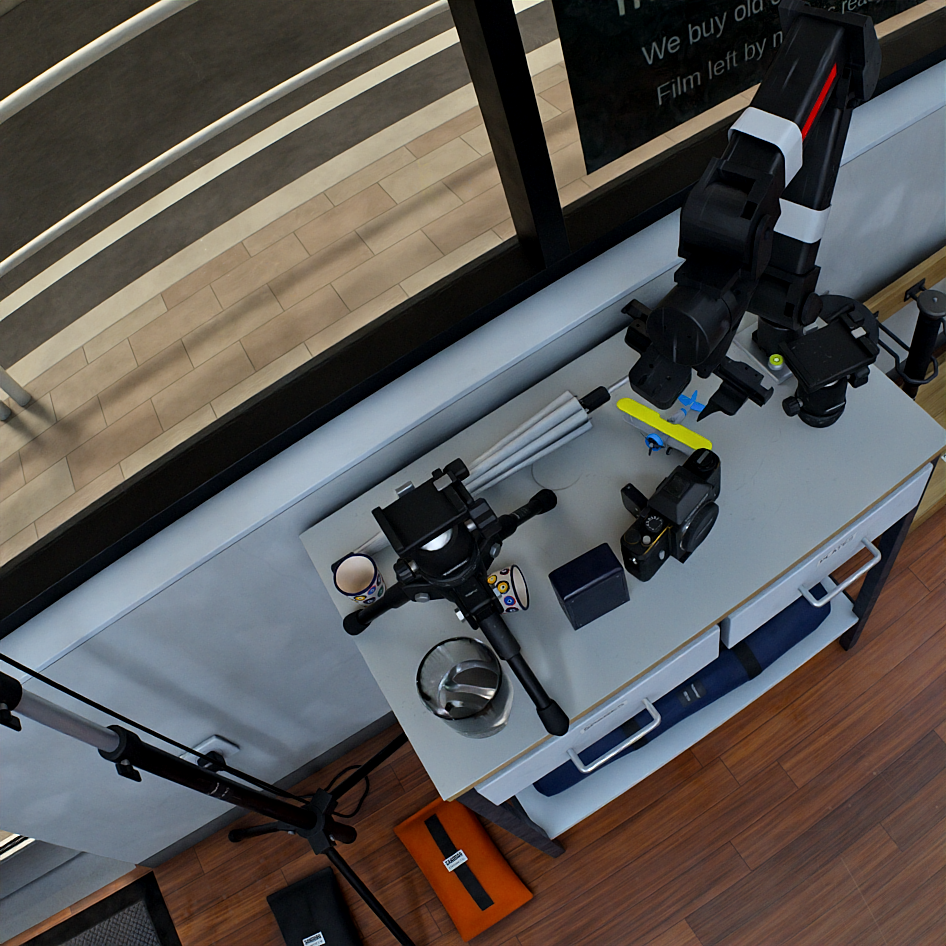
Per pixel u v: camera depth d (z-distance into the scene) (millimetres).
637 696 892
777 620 1323
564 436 991
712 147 1120
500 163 979
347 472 1031
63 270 2941
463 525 758
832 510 884
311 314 2280
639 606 884
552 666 873
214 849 1574
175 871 1565
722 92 1049
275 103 3164
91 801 1270
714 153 1113
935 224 1362
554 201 992
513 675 878
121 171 3211
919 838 1282
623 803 1450
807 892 1289
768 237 680
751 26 986
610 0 863
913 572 1527
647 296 1089
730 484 930
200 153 3108
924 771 1337
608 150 1028
